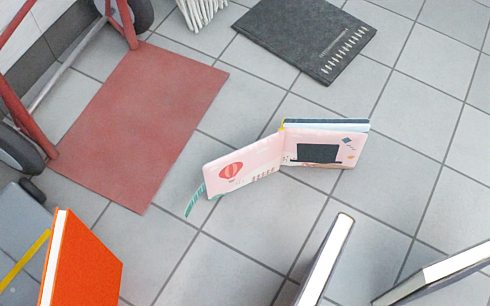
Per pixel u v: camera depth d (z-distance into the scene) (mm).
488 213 932
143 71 1094
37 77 1090
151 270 879
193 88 1071
